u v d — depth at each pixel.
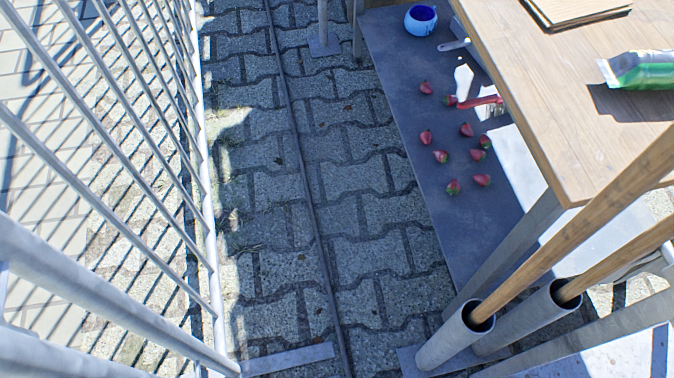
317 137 1.516
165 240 1.328
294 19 1.822
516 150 1.222
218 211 1.378
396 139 1.511
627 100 0.560
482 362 1.140
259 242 1.325
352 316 1.214
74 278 0.423
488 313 0.646
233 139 1.514
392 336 1.187
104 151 1.493
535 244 1.082
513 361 0.828
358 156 1.477
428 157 1.210
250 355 1.163
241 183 1.427
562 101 0.559
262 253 1.306
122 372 0.477
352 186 1.419
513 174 1.183
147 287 1.256
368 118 1.557
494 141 1.237
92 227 1.350
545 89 0.569
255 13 1.837
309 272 1.277
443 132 1.253
